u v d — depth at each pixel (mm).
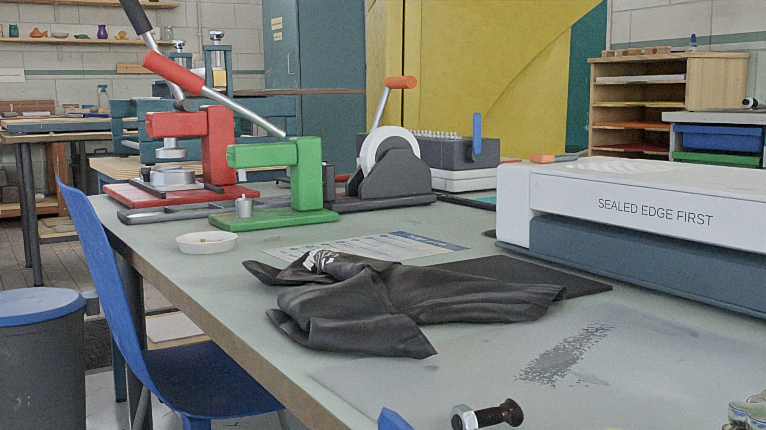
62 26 5451
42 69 5423
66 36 5350
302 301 597
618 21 3273
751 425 285
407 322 537
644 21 3152
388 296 633
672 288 669
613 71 3056
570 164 854
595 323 602
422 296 658
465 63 2218
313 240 969
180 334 1952
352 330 538
